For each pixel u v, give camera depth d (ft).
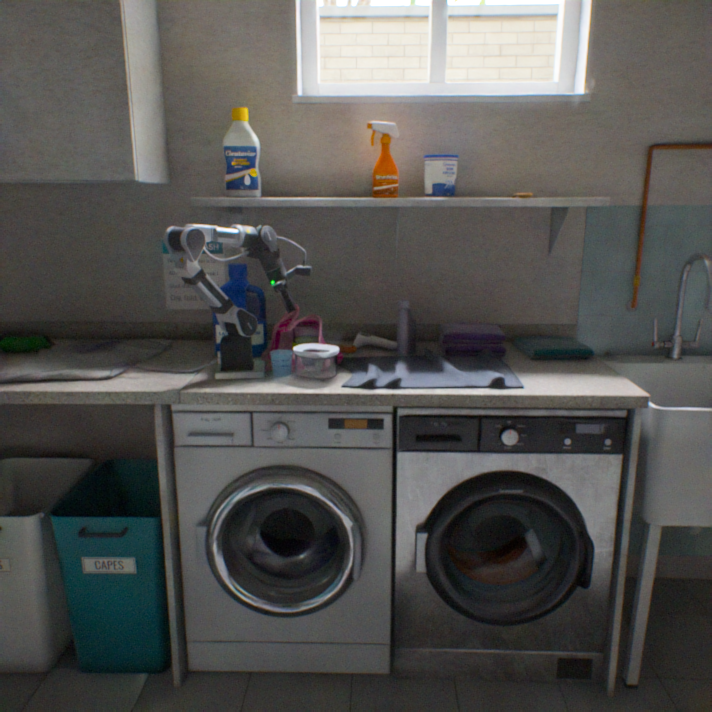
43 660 6.486
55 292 7.486
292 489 5.806
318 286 7.395
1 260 7.415
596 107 6.881
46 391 5.542
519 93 7.172
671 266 7.226
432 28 7.041
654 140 6.945
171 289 7.430
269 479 5.800
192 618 6.311
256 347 6.636
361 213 7.193
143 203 7.226
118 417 7.826
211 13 6.759
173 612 6.128
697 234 7.139
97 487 7.079
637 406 5.445
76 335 7.545
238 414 5.799
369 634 6.306
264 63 6.858
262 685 6.339
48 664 6.528
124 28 5.876
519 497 5.713
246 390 5.542
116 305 7.504
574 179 7.055
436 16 7.013
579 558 5.816
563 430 5.688
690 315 7.348
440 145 7.006
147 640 6.383
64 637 6.790
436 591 5.977
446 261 7.294
